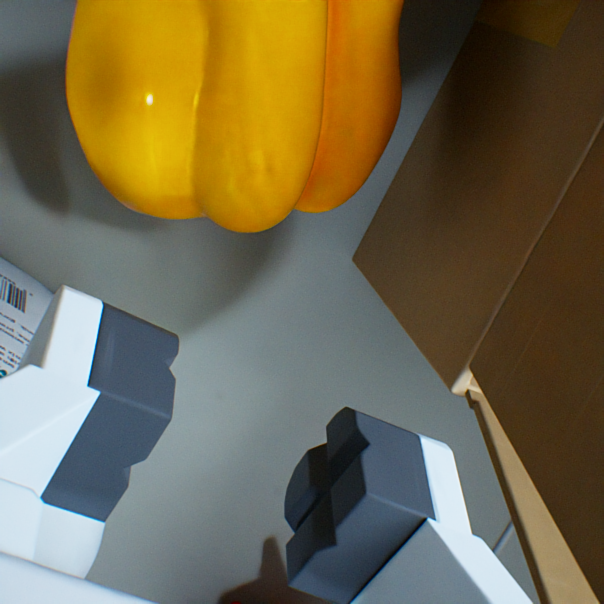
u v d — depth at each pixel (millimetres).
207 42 232
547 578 208
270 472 374
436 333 275
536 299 233
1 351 258
